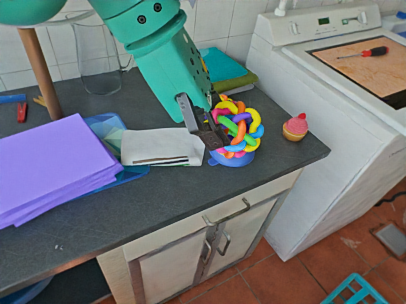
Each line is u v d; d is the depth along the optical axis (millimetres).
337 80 854
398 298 1351
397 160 971
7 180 534
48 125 627
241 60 1209
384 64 963
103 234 549
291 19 1004
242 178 679
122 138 709
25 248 516
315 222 1099
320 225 1139
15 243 521
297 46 988
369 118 772
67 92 839
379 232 1592
